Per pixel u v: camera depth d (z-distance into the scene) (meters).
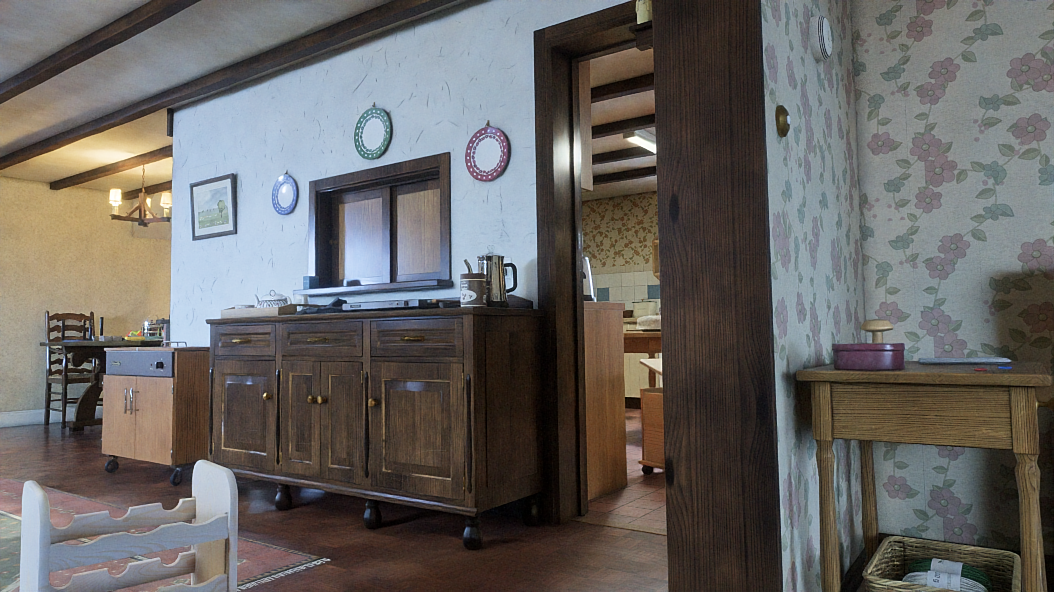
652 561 2.343
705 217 1.414
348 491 2.850
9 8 3.222
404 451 2.692
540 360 2.869
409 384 2.699
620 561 2.349
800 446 1.505
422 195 3.482
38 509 1.435
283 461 3.107
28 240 6.596
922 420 1.269
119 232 7.239
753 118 1.367
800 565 1.460
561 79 2.986
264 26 3.449
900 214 2.171
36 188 6.669
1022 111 2.004
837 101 2.016
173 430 3.662
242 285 4.127
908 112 2.170
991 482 2.008
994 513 2.002
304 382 3.052
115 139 5.340
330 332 2.973
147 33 3.507
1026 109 1.999
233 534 1.657
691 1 1.451
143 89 4.287
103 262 7.104
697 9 1.442
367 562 2.380
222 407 3.397
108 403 4.055
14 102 4.483
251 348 3.278
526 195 2.982
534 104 2.978
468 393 2.517
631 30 1.710
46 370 6.486
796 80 1.633
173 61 3.864
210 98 4.406
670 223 1.457
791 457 1.444
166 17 3.193
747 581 1.336
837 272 1.902
